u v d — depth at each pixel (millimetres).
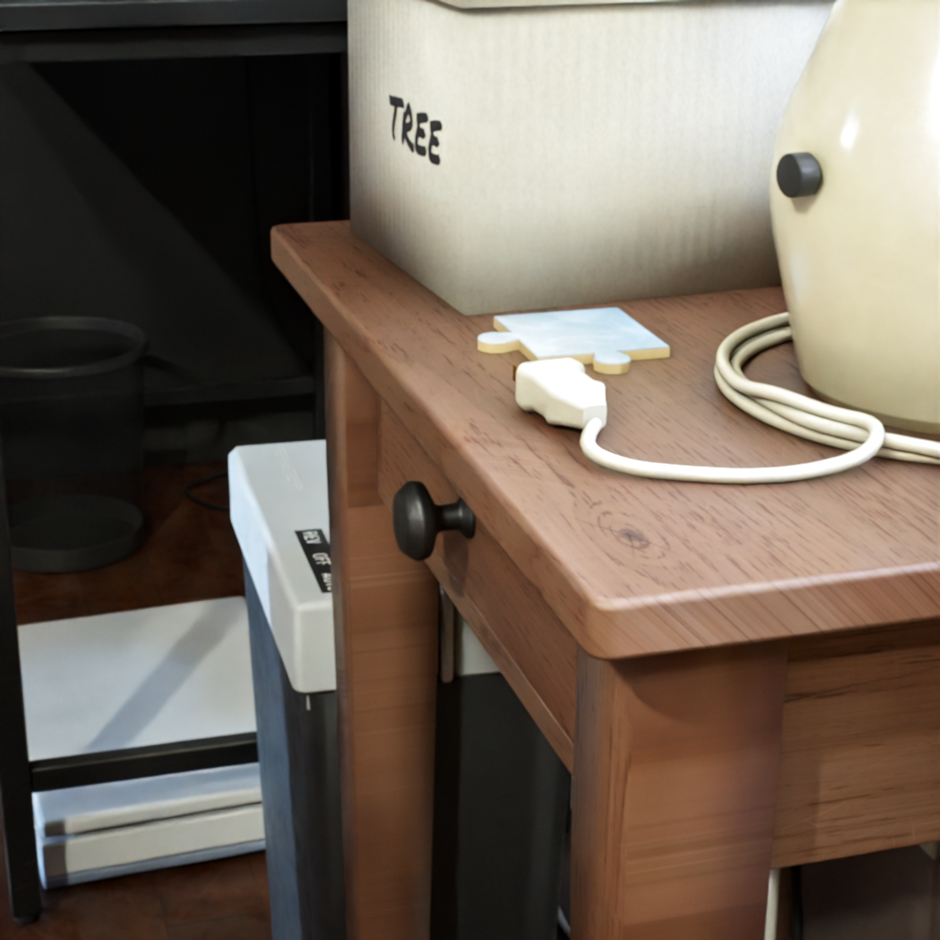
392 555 977
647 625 533
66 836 1531
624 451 646
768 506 599
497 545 748
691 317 810
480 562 775
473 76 773
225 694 1730
